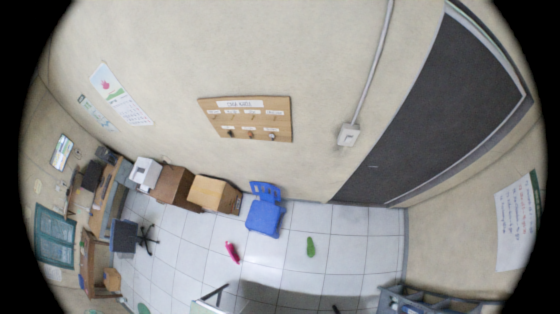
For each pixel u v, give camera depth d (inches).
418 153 28.00
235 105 22.32
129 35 9.62
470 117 13.75
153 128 33.06
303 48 13.51
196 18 10.33
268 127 26.26
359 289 51.22
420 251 43.95
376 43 10.81
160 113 26.78
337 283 54.43
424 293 29.70
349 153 30.13
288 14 10.26
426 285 31.13
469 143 18.58
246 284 57.27
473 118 13.45
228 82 19.01
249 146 34.46
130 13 6.62
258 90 19.88
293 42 13.04
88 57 8.82
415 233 51.61
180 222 73.00
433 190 39.55
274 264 61.58
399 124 22.53
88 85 15.47
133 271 55.60
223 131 29.39
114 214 68.82
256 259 63.11
